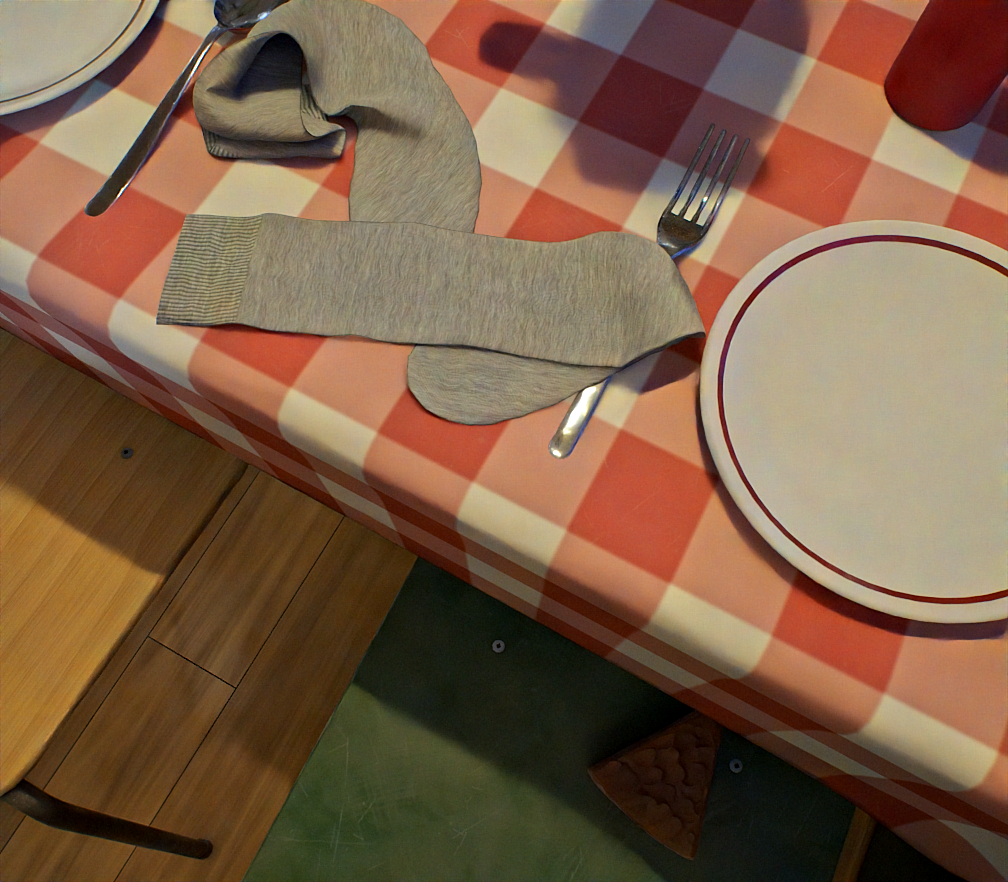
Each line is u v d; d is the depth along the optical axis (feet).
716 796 2.015
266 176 1.419
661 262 1.291
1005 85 1.500
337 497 1.666
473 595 2.180
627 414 1.276
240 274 1.322
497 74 1.499
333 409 1.261
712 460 1.251
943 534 1.198
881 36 1.536
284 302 1.320
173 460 2.297
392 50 1.499
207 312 1.304
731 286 1.354
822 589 1.179
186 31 1.526
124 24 1.483
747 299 1.293
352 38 1.512
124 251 1.355
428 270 1.343
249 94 1.435
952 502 1.216
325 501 1.803
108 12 1.516
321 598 3.621
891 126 1.467
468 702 2.085
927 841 1.576
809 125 1.466
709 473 1.244
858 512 1.209
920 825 1.555
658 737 1.861
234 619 3.587
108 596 2.166
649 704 2.087
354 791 2.012
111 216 1.384
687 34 1.534
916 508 1.213
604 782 1.828
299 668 3.520
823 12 1.555
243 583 3.641
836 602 1.172
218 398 1.327
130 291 1.325
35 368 2.387
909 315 1.321
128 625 2.147
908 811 1.539
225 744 3.414
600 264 1.306
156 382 1.550
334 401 1.265
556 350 1.295
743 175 1.429
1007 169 1.437
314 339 1.306
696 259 1.371
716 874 1.957
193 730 3.432
